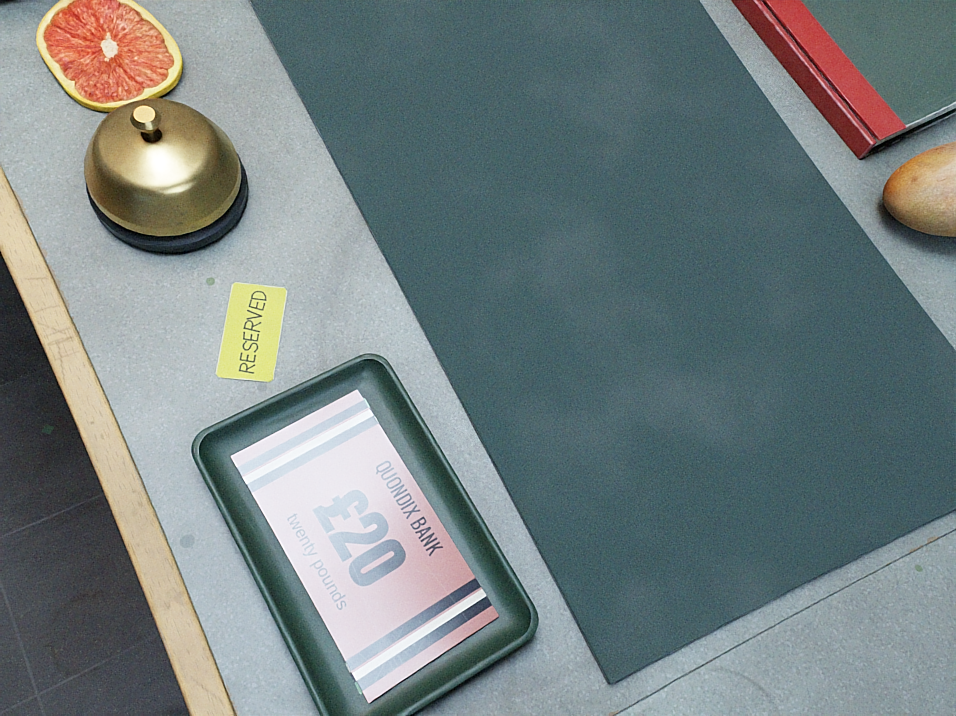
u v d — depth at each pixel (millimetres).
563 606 462
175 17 575
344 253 526
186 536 457
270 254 521
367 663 436
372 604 446
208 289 509
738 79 598
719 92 592
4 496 1361
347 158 546
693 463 495
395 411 486
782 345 528
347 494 466
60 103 544
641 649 455
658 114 581
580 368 509
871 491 499
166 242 505
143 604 1322
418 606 448
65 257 507
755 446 502
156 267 511
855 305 542
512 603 452
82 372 484
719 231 553
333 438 476
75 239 512
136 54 555
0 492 1362
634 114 580
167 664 1295
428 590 452
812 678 463
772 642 467
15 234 510
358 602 446
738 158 574
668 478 490
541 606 461
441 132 560
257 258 519
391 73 573
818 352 528
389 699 432
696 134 578
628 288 532
